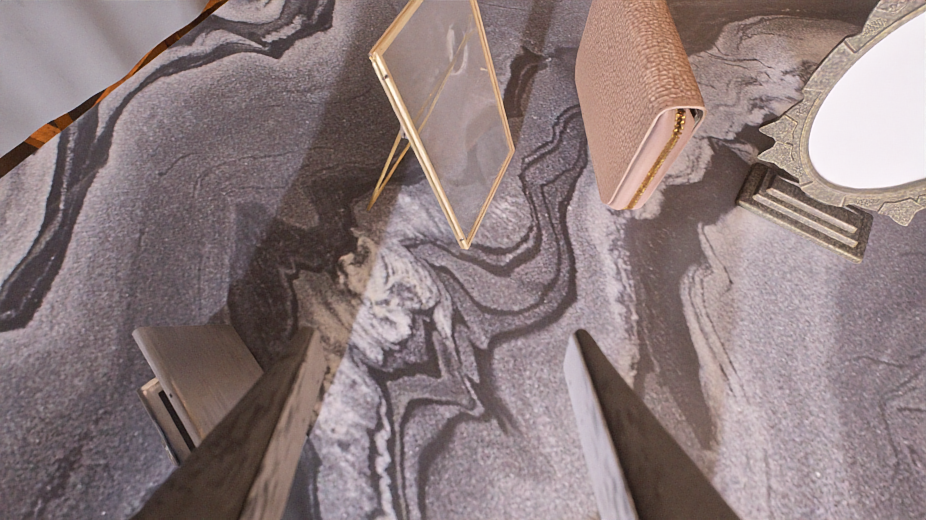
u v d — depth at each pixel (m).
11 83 0.357
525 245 0.357
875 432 0.302
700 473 0.087
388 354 0.312
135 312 0.318
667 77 0.283
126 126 0.395
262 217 0.358
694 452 0.291
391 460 0.281
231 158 0.384
